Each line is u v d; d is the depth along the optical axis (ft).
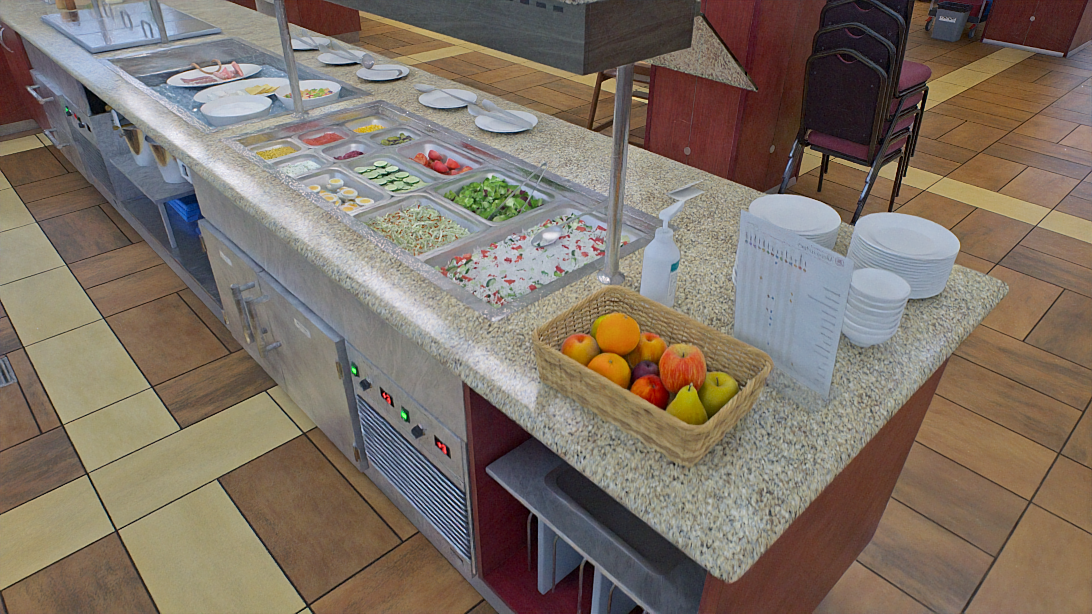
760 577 3.736
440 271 5.533
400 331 4.642
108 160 10.701
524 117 7.801
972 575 6.412
